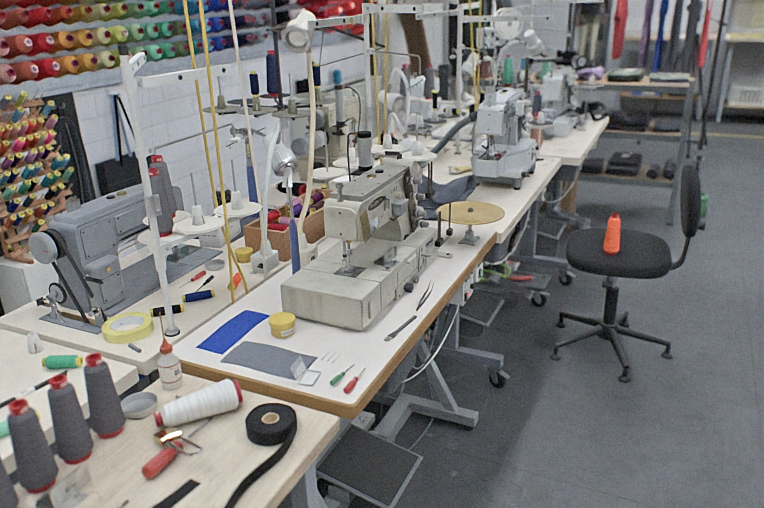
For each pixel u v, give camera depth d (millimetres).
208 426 1253
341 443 2109
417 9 1855
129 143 3287
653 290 3418
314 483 1301
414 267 1770
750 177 5233
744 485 2104
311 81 1921
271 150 1893
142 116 3338
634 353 2856
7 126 2520
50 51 2752
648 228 4252
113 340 1553
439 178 2776
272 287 1787
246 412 1291
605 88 4160
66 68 2734
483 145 2678
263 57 4201
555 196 4082
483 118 2428
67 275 1684
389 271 1629
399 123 2307
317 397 1309
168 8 3156
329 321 1555
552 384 2657
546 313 3219
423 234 1862
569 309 3251
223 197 1590
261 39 3914
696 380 2653
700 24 7285
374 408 2543
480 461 2246
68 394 1118
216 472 1134
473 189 2498
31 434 1060
